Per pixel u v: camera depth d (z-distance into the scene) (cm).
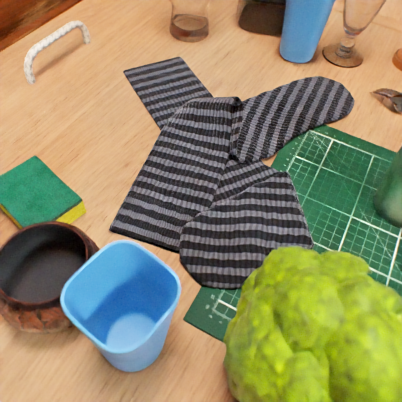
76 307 26.6
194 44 59.0
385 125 50.8
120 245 27.3
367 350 19.5
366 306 20.8
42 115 48.2
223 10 65.3
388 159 46.7
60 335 32.9
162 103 50.0
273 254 26.5
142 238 38.3
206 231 38.7
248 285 30.4
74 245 35.7
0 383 30.5
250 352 23.1
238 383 24.0
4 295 28.4
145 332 33.2
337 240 39.6
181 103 50.2
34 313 28.4
